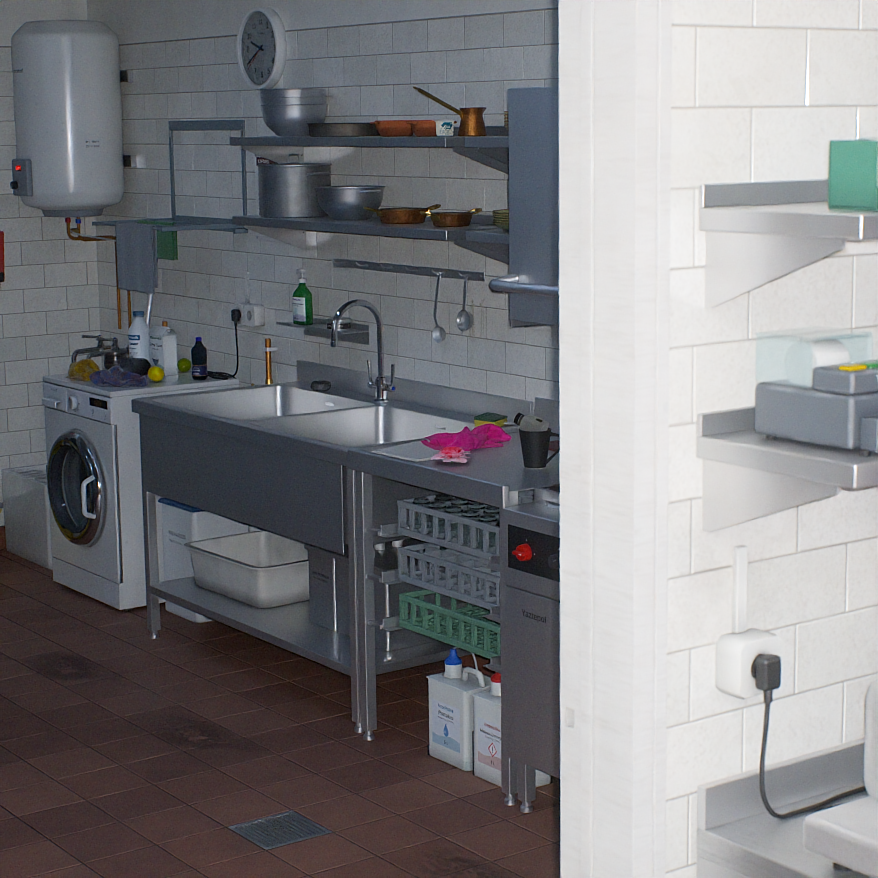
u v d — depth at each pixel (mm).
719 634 2589
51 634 6936
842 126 2605
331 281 6878
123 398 7101
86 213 7933
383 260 6593
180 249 7779
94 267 8411
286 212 6626
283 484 5946
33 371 8304
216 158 7460
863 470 2304
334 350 6913
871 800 2480
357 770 5447
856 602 2745
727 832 2564
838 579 2717
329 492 5731
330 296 6895
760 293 2552
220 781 5371
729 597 2592
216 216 7509
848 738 2773
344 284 6810
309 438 5846
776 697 2672
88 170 7812
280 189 6618
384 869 4727
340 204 6375
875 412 2369
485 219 6085
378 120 6170
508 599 5014
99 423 7173
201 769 5473
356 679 5750
